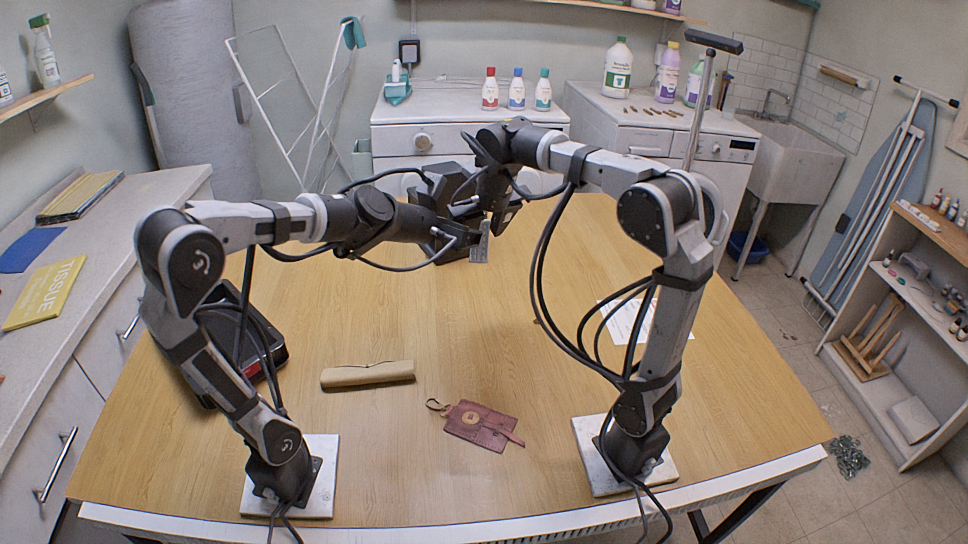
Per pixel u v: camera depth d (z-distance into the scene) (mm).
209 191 1350
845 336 1818
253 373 737
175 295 320
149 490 536
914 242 1487
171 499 533
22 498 451
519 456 655
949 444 1235
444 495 597
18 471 458
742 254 2275
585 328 897
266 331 784
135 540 615
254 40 1801
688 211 450
